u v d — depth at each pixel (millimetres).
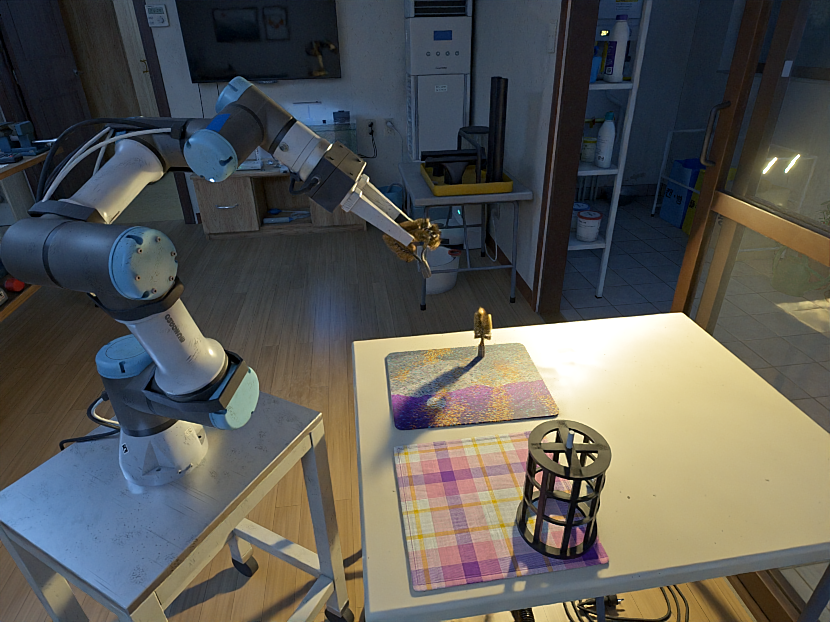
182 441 763
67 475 774
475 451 828
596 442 639
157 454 747
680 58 3655
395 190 3657
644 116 3823
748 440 839
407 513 724
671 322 1178
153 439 736
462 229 3247
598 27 3252
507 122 2675
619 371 1015
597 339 1121
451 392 963
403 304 2582
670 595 1235
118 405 706
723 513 714
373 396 962
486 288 2722
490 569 646
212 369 642
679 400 933
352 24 3277
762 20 1060
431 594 621
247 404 705
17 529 688
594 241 2484
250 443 829
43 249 511
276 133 693
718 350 1073
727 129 1174
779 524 696
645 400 935
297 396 1947
